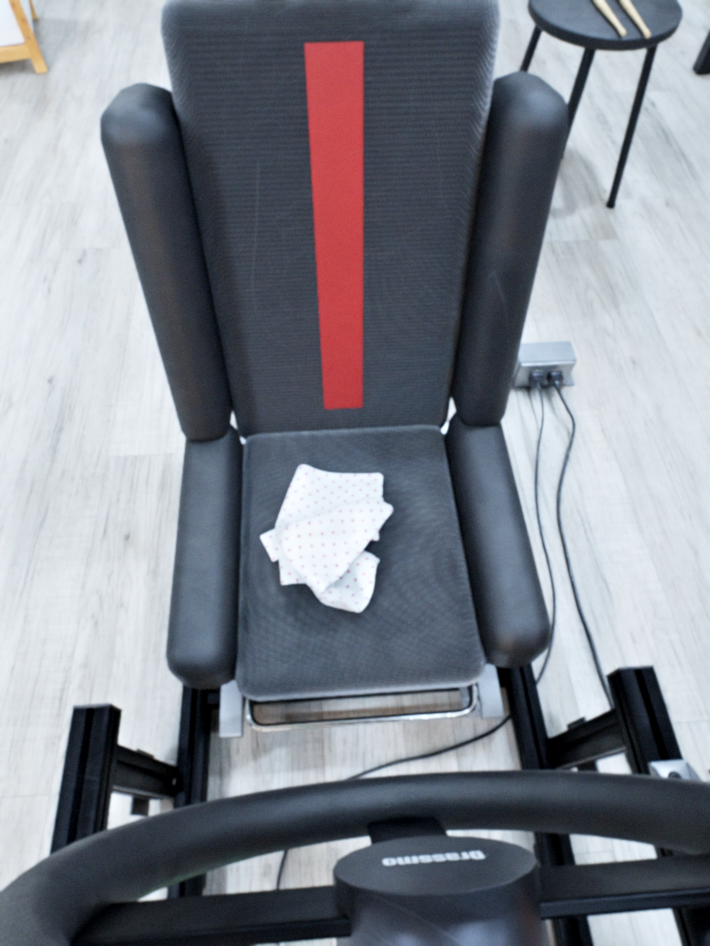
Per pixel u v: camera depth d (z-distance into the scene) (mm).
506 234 714
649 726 615
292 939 200
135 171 635
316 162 695
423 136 685
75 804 586
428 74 642
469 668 786
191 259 722
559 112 630
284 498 911
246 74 631
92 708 628
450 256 788
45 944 142
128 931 204
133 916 217
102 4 2215
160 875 265
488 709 874
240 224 741
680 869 227
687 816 266
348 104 656
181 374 819
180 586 795
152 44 2058
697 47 2066
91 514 1119
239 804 317
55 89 1902
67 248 1507
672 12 1236
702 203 1615
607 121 1822
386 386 931
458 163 708
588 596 1041
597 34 1188
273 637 801
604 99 1887
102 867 231
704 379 1296
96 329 1363
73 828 576
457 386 918
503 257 734
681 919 552
